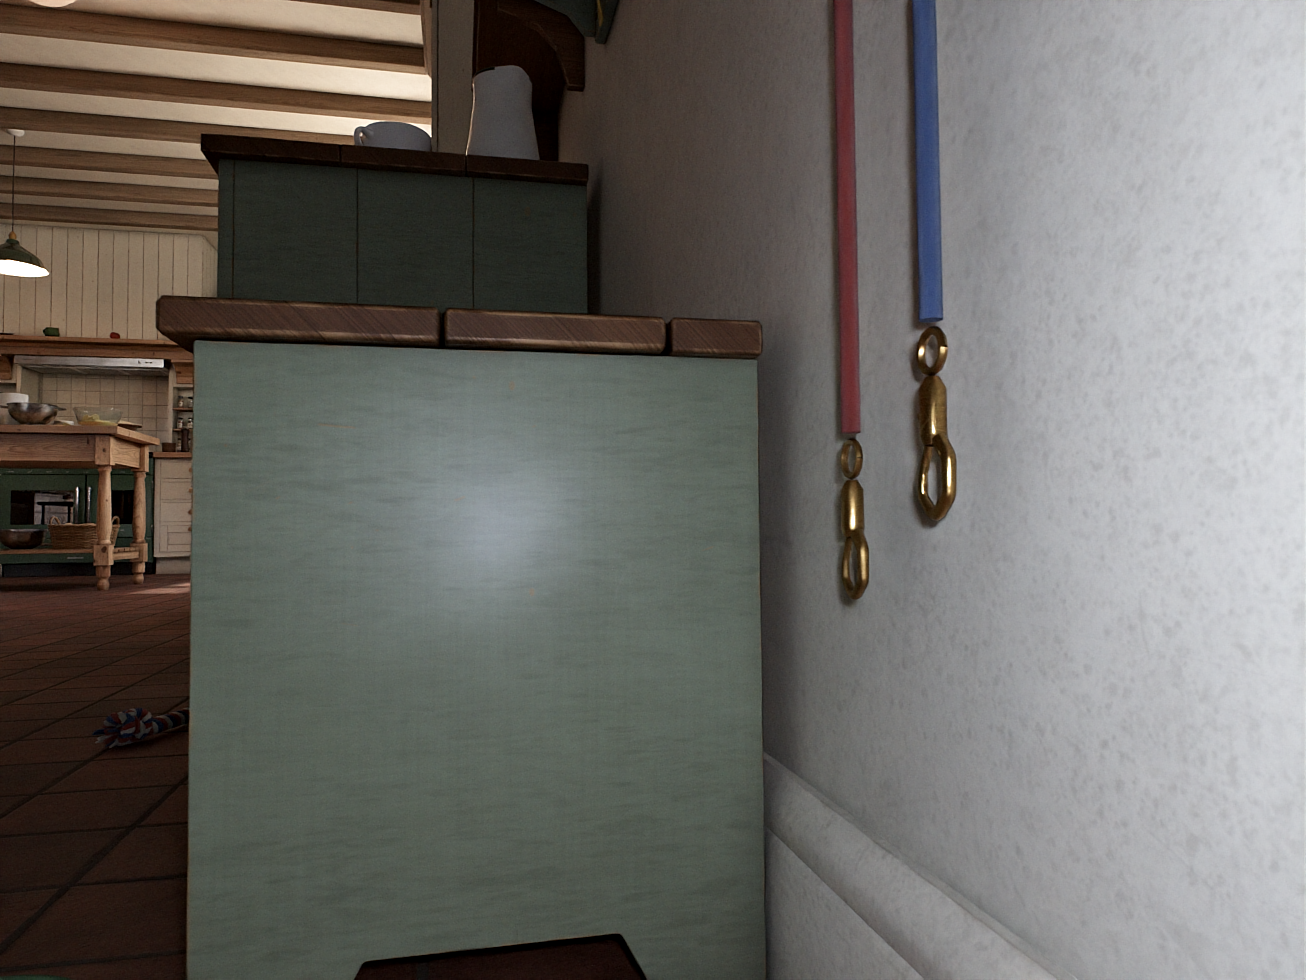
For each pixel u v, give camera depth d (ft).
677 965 1.895
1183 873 0.913
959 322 1.321
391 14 12.844
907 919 1.370
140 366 21.960
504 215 4.541
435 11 9.572
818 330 1.838
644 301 3.556
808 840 1.755
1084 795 1.058
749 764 1.948
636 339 1.892
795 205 1.963
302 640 1.758
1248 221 0.838
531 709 1.850
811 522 1.875
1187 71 0.908
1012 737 1.195
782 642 2.043
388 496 1.805
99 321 21.740
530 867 1.836
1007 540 1.206
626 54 3.934
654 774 1.901
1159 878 0.945
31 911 2.429
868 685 1.615
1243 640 0.843
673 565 1.929
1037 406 1.143
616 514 1.907
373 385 1.808
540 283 4.567
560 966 2.097
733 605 1.955
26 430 15.443
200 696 1.714
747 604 1.962
